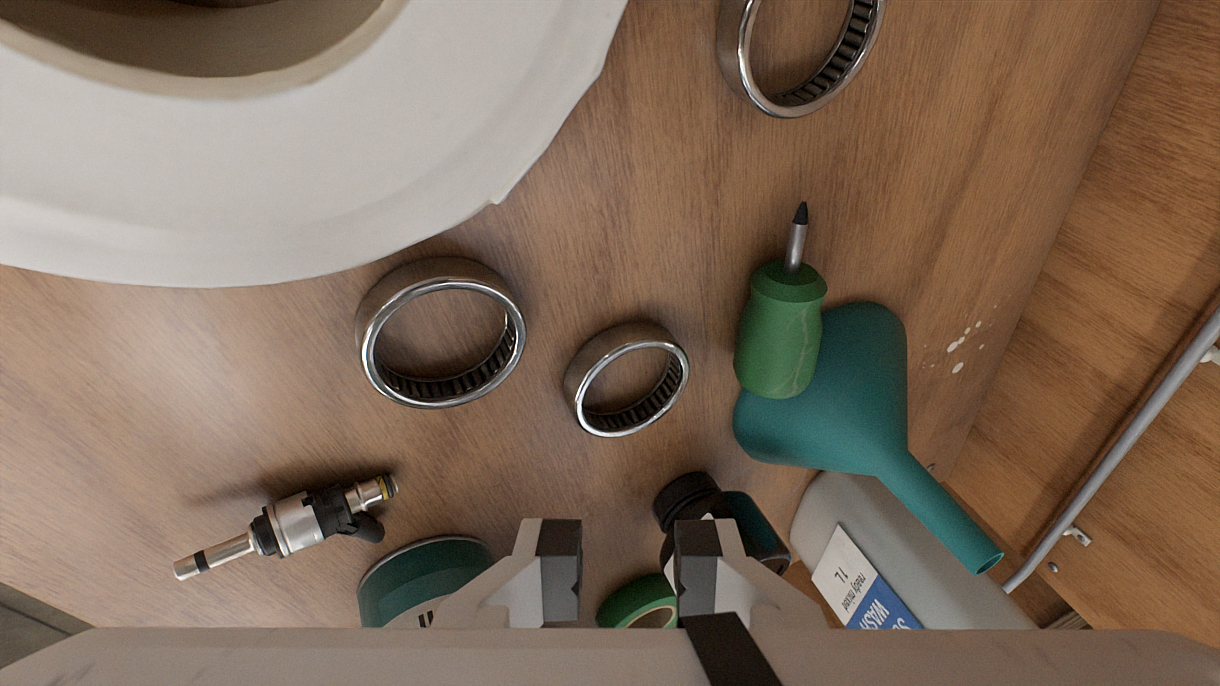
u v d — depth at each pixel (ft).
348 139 0.368
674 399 0.891
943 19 0.723
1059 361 1.266
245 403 0.650
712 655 0.304
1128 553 1.301
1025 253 1.148
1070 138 0.979
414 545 0.910
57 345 0.536
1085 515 1.367
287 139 0.354
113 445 0.617
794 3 0.629
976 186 0.954
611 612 1.294
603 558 1.198
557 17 0.373
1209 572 1.149
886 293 1.035
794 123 0.726
